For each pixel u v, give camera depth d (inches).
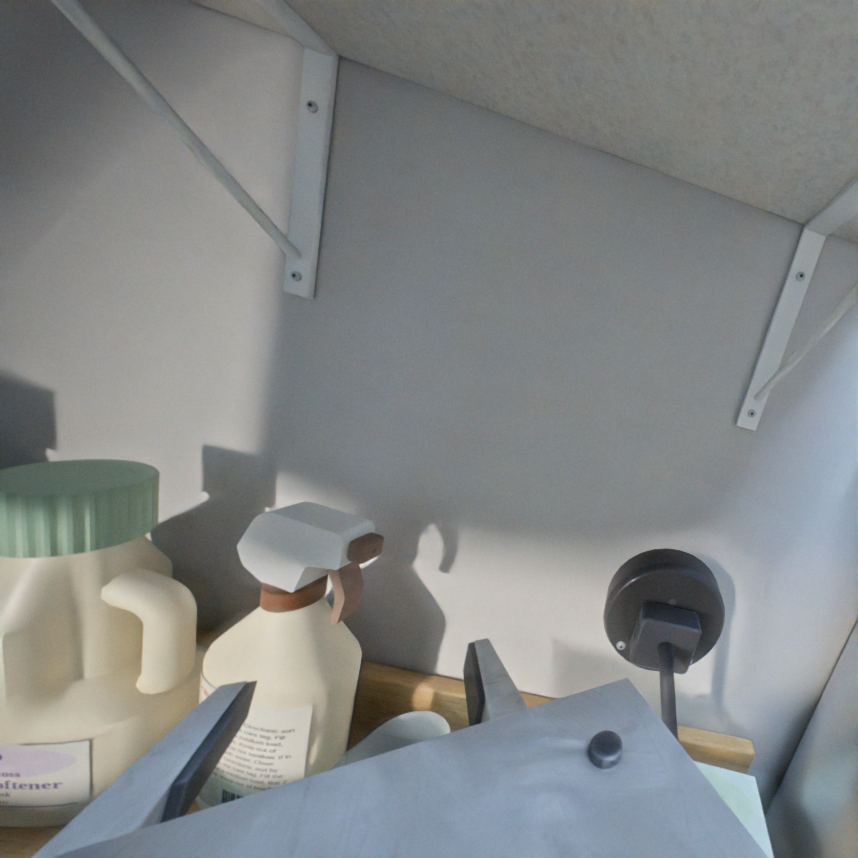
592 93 7.83
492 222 10.22
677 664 11.01
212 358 10.67
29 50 8.98
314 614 9.66
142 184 9.67
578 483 11.97
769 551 12.80
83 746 8.70
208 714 3.05
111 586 8.89
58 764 8.62
